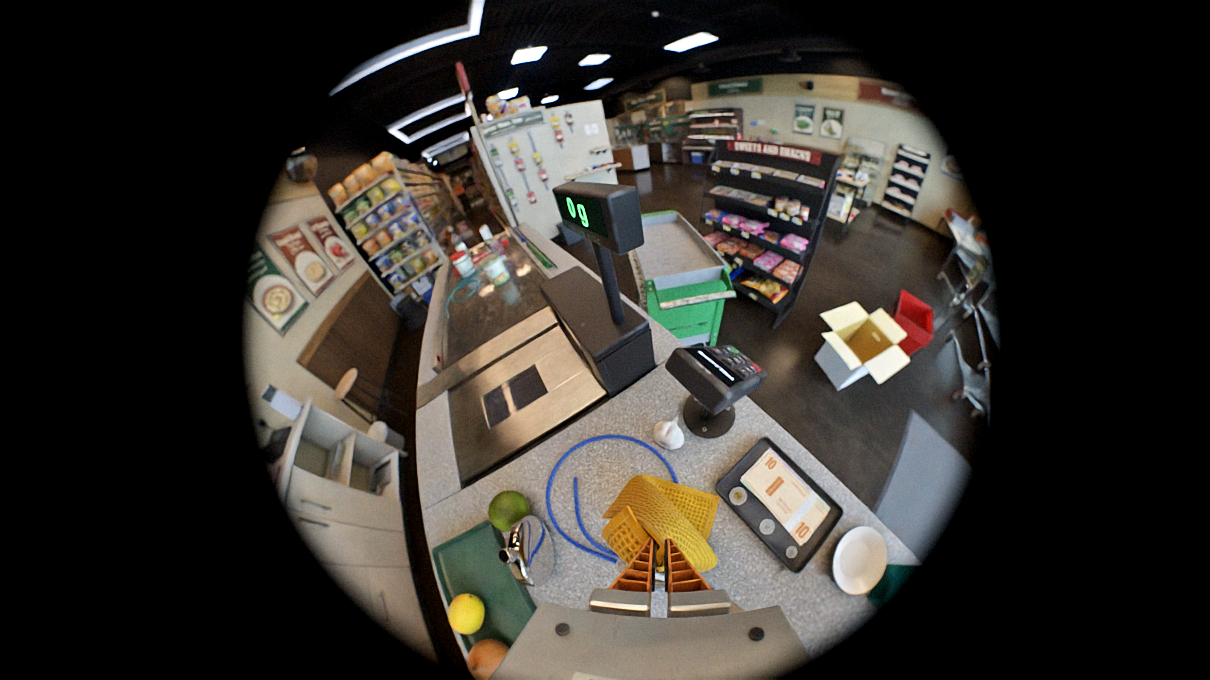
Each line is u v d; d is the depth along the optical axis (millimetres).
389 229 2123
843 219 2203
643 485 270
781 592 166
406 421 1484
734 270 1694
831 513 215
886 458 715
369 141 2613
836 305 1520
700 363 226
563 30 2413
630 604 63
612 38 3095
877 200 3009
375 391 1569
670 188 4504
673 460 347
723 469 318
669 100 5861
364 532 545
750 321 1594
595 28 2558
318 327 1077
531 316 680
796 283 1431
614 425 409
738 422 366
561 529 290
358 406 1272
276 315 643
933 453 573
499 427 441
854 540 170
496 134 1832
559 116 2102
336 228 1542
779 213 1096
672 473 327
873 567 126
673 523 167
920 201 2114
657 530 137
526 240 1179
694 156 6283
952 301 1060
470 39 1710
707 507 282
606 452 376
